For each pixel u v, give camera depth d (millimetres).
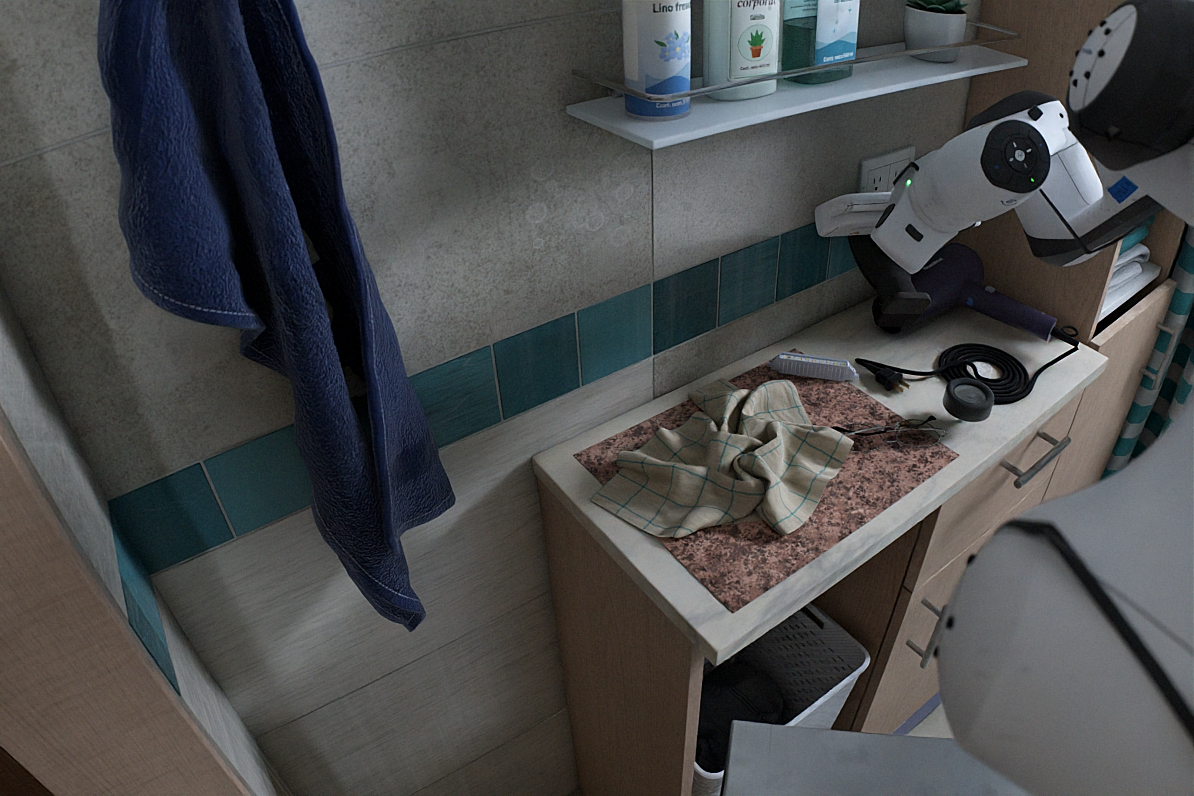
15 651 442
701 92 616
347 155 607
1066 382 958
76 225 501
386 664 916
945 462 848
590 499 828
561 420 893
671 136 618
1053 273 1051
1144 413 1366
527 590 1004
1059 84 931
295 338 546
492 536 918
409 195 656
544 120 697
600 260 815
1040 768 212
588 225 784
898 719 1310
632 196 799
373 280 606
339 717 912
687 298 918
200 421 635
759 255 957
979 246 1148
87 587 457
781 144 887
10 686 450
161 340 582
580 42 678
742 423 879
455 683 1012
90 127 477
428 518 714
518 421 855
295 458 711
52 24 430
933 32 806
